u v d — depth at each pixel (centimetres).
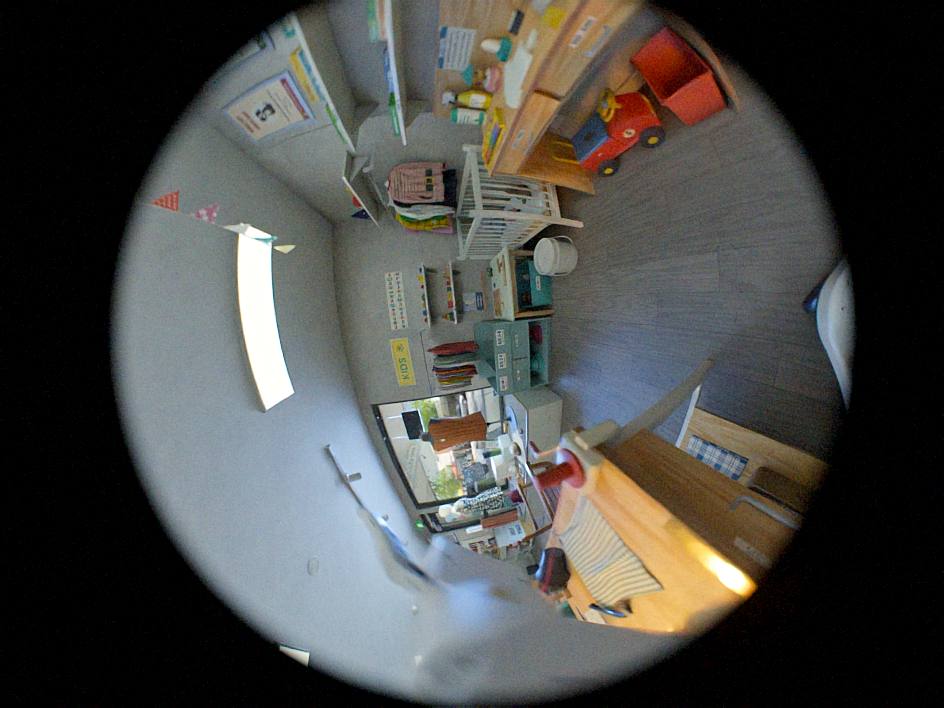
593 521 21.3
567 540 28.2
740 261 28.0
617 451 23.8
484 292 197.4
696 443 38.1
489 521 191.5
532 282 160.1
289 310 94.9
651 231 64.1
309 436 93.4
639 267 76.6
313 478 81.0
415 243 177.0
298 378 97.3
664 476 15.6
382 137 69.6
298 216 94.9
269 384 67.7
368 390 185.2
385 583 80.2
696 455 36.9
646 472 17.7
